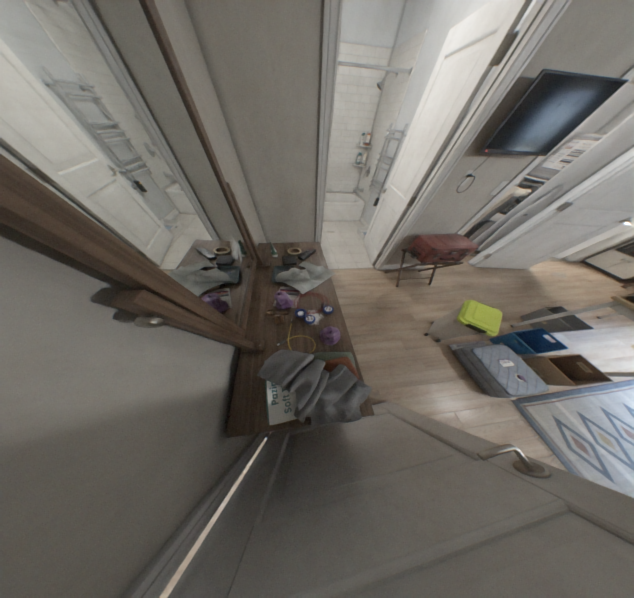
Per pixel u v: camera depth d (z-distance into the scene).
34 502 0.154
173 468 0.303
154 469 0.269
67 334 0.189
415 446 0.561
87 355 0.204
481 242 2.584
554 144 1.000
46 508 0.161
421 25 1.499
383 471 0.462
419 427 0.701
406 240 1.778
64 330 0.187
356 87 2.102
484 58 0.820
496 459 0.435
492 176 1.222
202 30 0.601
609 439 1.105
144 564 0.238
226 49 0.640
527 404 1.224
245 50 0.647
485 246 2.457
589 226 1.734
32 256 0.170
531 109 0.841
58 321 0.183
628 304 1.069
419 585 0.228
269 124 0.844
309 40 0.641
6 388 0.147
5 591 0.136
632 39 0.720
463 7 1.162
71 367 0.189
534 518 0.286
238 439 0.563
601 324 1.796
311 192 1.190
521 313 1.850
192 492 0.340
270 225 1.415
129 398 0.244
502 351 1.313
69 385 0.186
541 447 1.062
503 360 1.257
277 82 0.726
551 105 0.834
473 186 1.280
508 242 2.003
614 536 0.248
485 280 2.229
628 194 1.417
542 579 0.212
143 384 0.267
